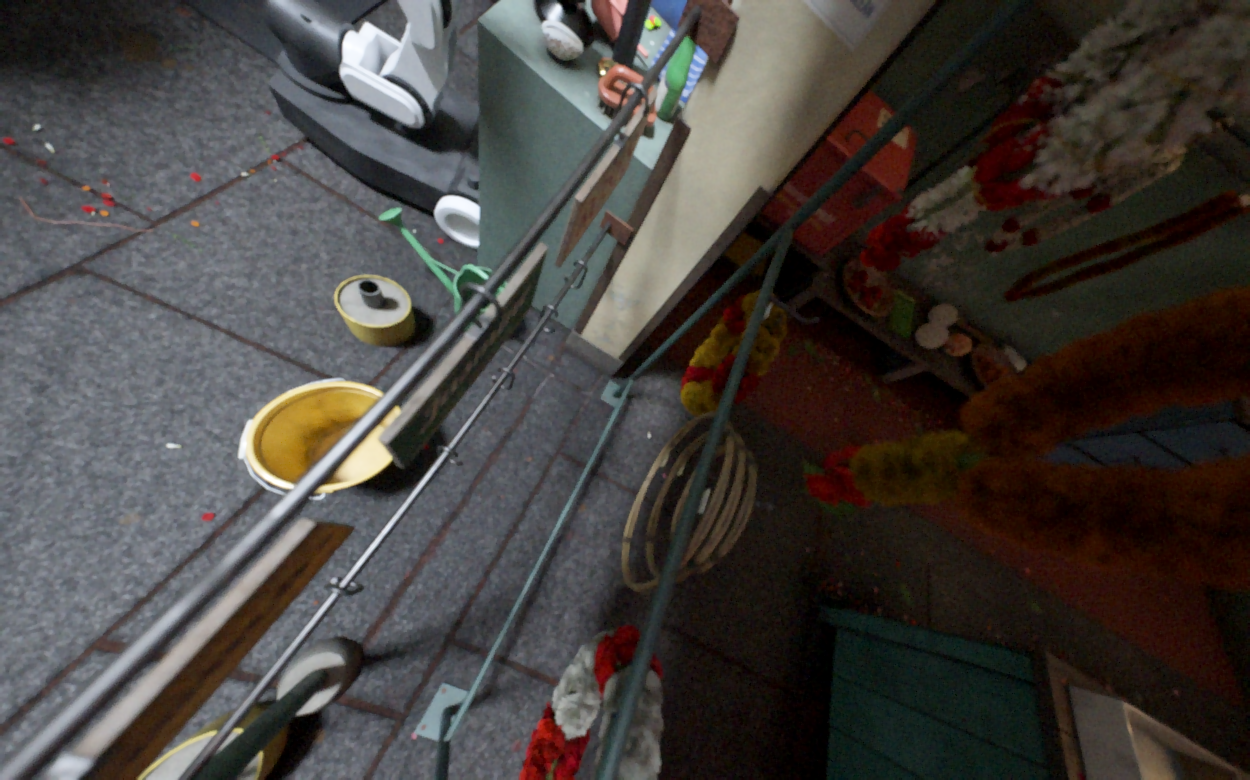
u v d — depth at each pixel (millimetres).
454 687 1213
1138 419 2189
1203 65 335
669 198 922
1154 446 2212
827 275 2141
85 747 272
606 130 501
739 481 539
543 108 957
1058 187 405
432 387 391
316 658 1084
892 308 2163
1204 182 1778
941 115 1815
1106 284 2141
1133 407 261
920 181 2014
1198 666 2617
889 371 2400
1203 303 241
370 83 1367
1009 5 513
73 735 229
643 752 461
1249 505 195
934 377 2675
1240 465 200
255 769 961
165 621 245
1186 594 2825
